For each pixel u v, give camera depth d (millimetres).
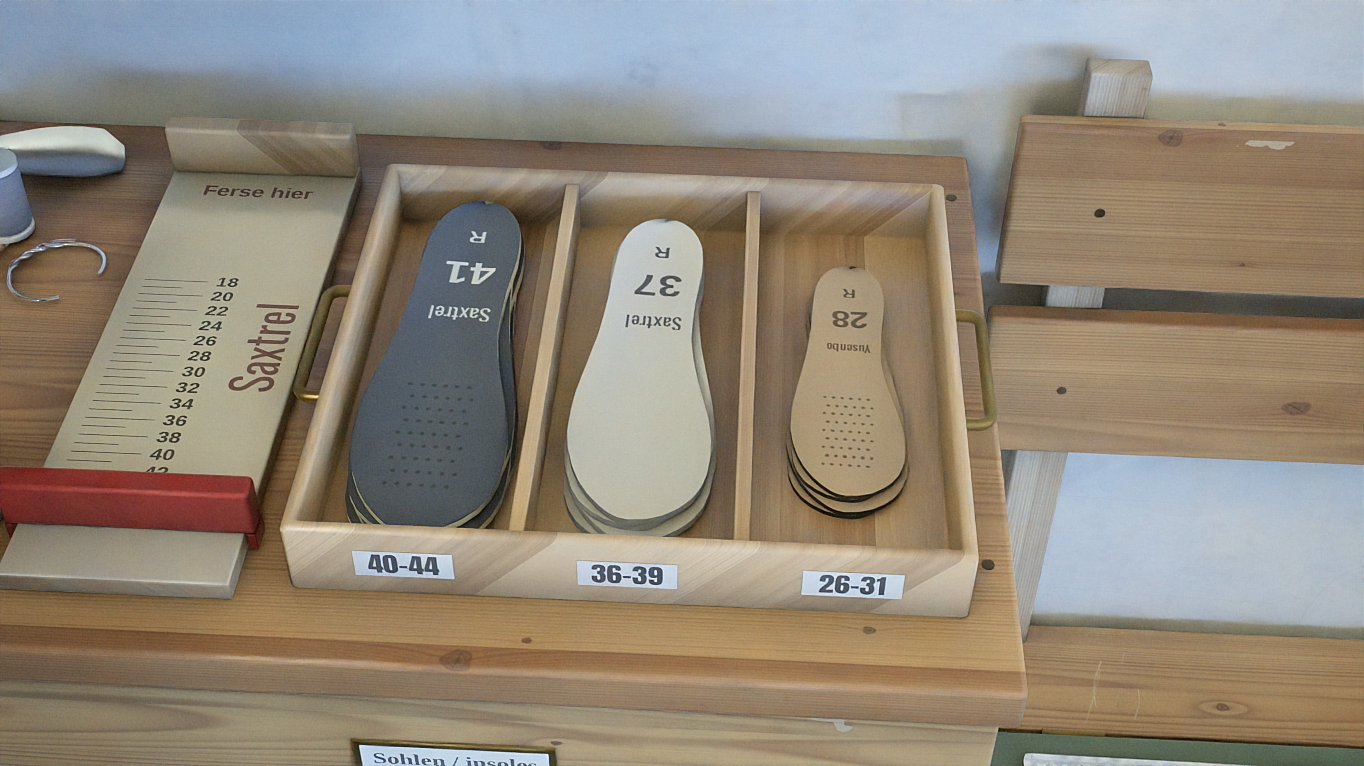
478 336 997
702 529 919
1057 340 1235
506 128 1208
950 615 884
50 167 1151
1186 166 1129
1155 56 1143
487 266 1039
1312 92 1156
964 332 1046
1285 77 1149
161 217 1100
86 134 1159
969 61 1153
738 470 905
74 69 1192
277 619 880
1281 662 1480
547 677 859
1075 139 1119
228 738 928
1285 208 1147
